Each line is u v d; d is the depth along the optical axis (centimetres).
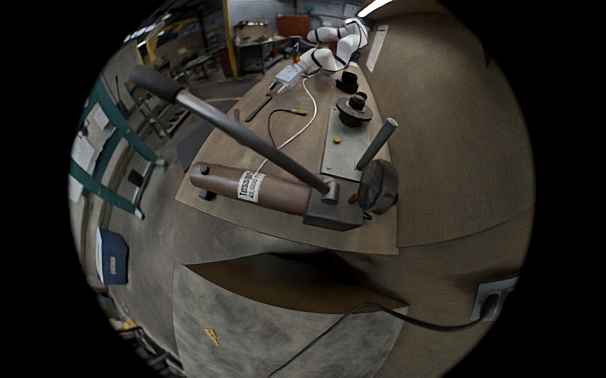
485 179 7.4
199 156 38.1
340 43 34.2
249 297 18.8
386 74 44.8
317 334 15.6
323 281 45.6
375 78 59.5
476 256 7.0
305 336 15.3
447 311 7.0
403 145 35.8
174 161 137.4
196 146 76.2
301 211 26.9
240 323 15.3
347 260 65.6
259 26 173.0
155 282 70.0
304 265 84.2
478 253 6.8
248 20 128.8
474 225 8.9
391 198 14.3
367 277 41.7
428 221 21.4
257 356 11.7
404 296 20.8
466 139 11.4
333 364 11.3
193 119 174.3
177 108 196.7
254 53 196.1
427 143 24.3
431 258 18.4
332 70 42.7
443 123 17.6
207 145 40.2
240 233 112.5
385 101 48.9
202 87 235.0
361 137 43.9
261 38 164.2
